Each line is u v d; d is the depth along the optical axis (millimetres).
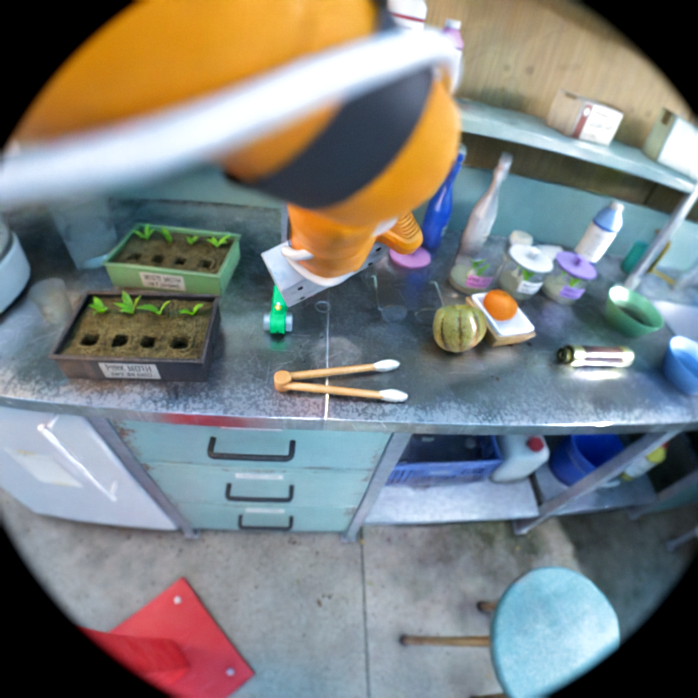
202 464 686
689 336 1051
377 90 89
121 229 773
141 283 640
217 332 600
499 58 737
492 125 628
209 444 591
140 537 1082
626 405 634
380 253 386
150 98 51
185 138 54
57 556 972
